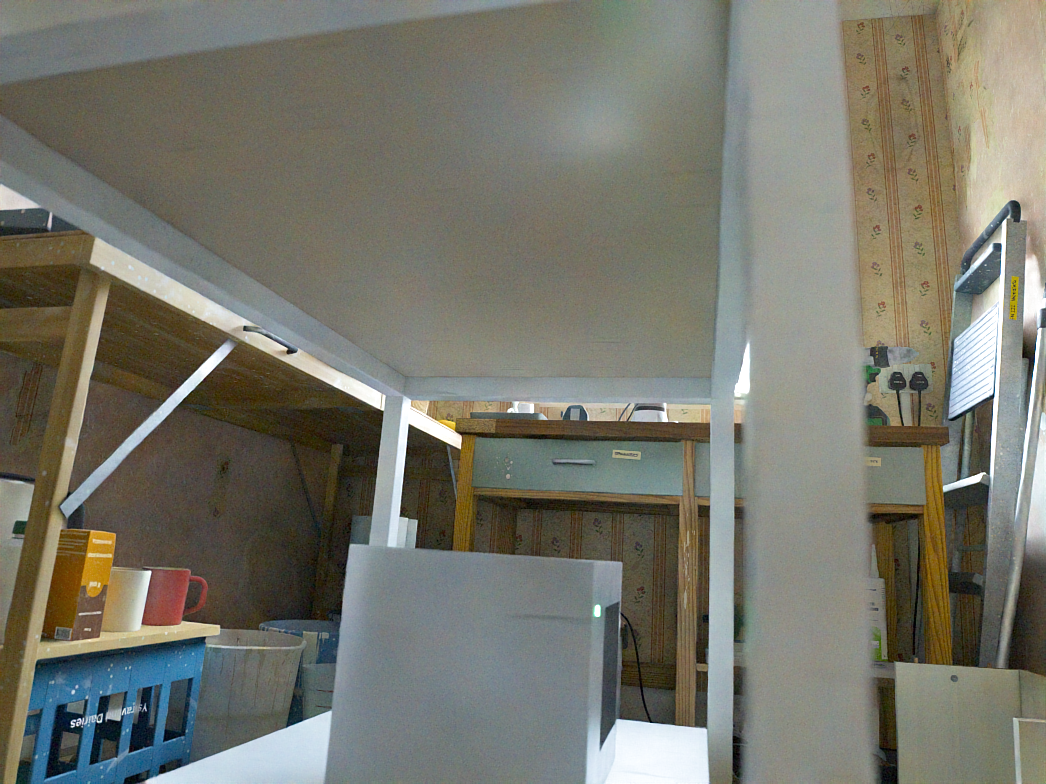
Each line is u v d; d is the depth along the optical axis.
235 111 0.484
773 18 0.258
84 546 0.965
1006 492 1.568
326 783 0.659
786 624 0.209
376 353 1.084
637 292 0.769
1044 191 1.638
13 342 1.278
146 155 0.548
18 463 1.328
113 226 0.604
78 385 0.822
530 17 0.382
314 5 0.336
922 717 1.380
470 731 0.639
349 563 0.707
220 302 0.784
